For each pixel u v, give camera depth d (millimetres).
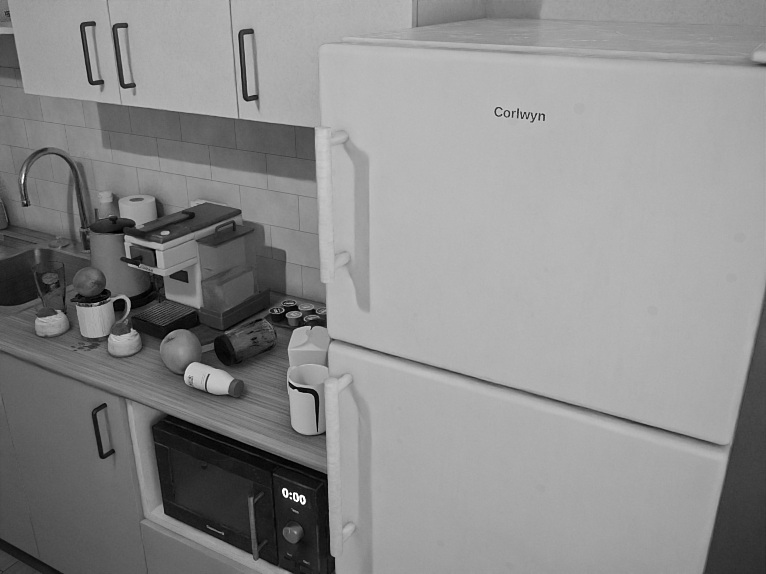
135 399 1610
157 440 1698
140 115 2141
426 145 970
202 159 2077
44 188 2485
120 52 1611
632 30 1166
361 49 973
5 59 2371
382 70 965
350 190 1056
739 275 829
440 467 1149
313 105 1441
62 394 1792
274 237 2041
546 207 916
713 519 954
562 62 848
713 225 825
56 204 2482
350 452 1238
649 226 861
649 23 1319
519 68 874
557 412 1011
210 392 1584
